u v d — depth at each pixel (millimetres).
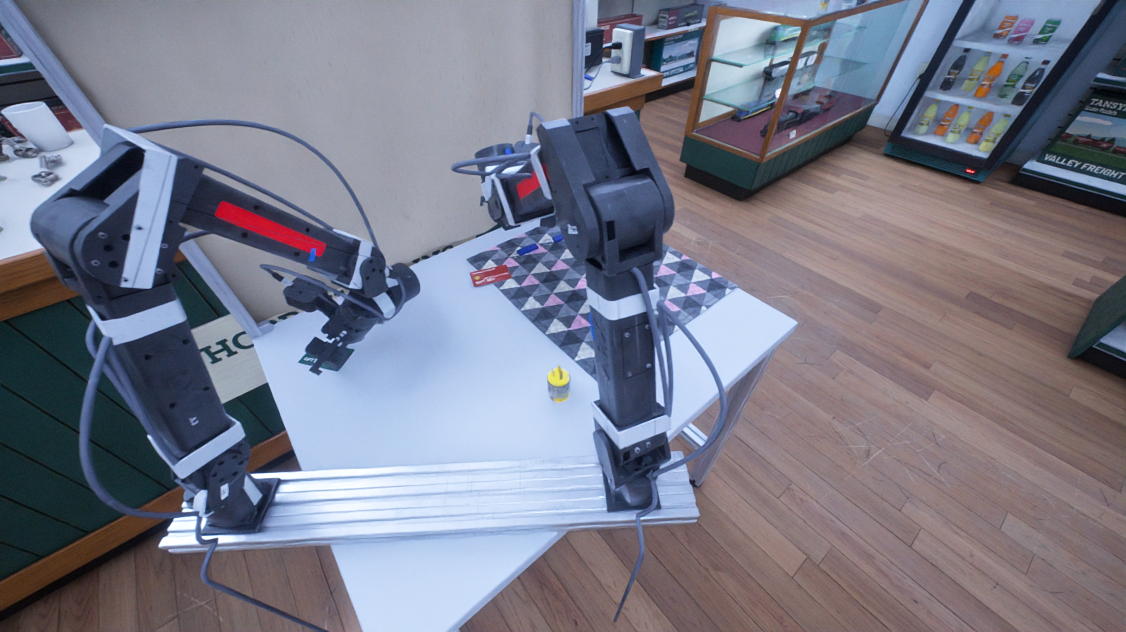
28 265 702
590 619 1082
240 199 406
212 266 707
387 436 652
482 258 973
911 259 2142
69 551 1055
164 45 551
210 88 602
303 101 678
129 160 376
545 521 529
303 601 1120
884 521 1241
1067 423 1463
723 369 736
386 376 736
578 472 575
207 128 621
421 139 844
